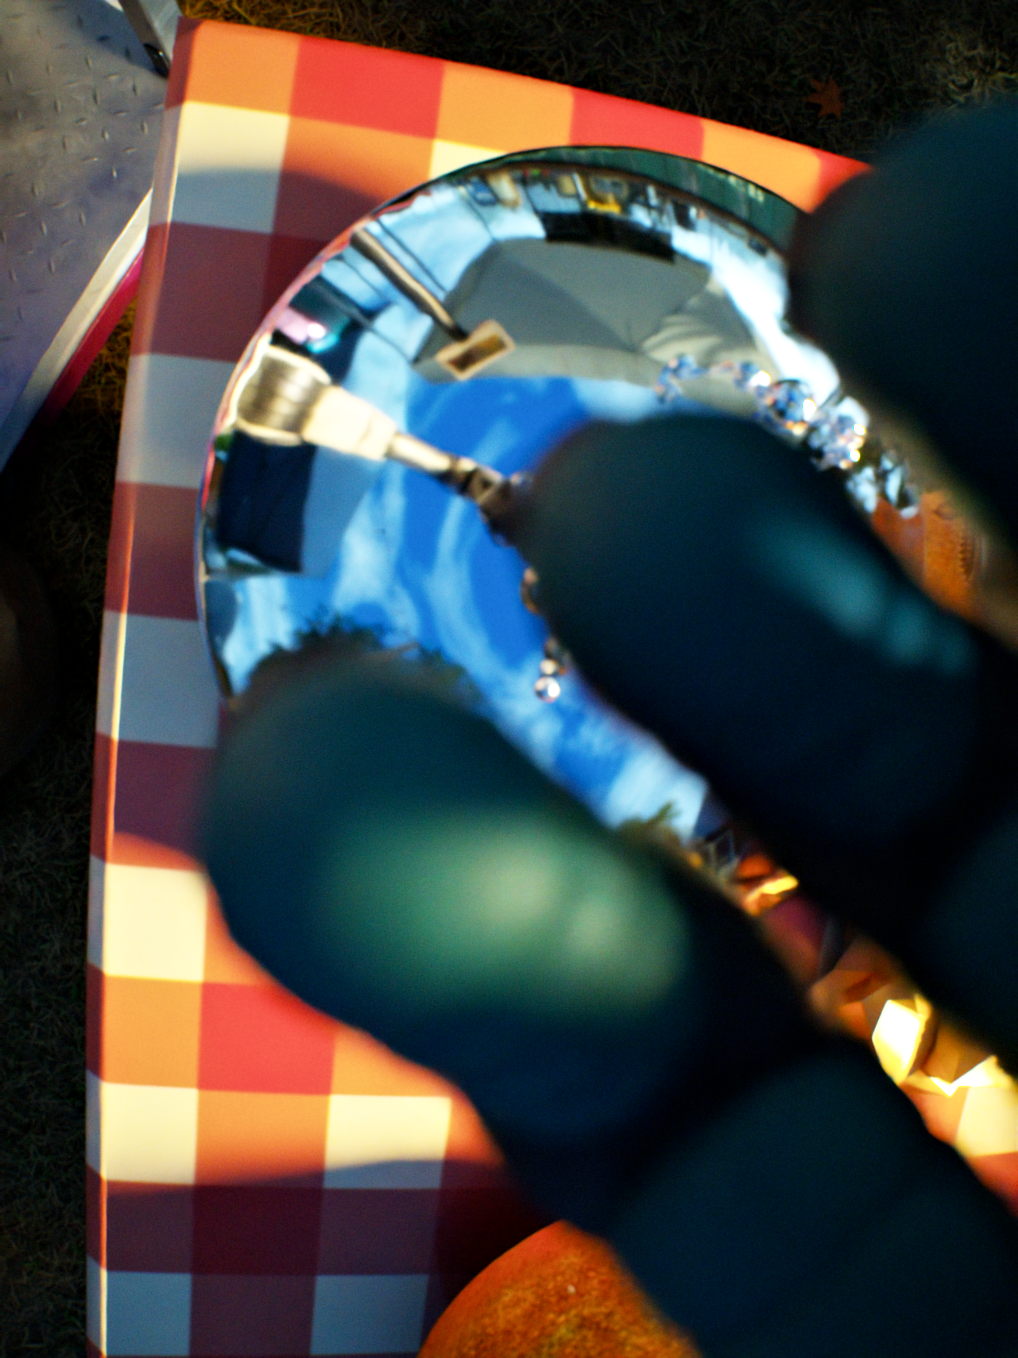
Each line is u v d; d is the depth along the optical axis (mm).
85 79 815
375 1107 209
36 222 826
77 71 812
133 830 191
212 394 182
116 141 829
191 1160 203
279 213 180
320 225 182
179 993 197
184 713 190
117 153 831
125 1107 198
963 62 1122
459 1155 215
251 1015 201
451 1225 217
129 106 826
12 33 796
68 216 831
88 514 1008
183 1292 207
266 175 178
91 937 197
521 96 185
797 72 1081
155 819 192
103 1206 201
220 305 180
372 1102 209
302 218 181
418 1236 216
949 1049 197
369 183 182
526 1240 194
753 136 199
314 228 181
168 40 766
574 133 188
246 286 181
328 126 179
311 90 177
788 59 1085
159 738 190
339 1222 212
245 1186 206
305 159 179
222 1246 207
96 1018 198
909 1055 196
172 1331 208
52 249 833
